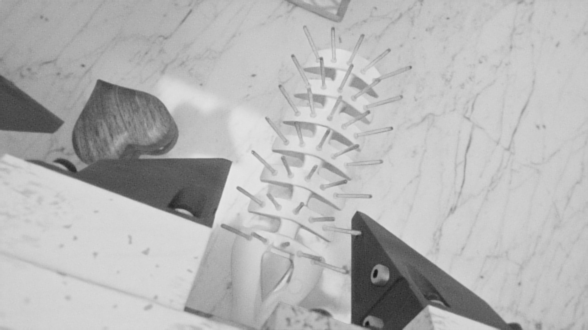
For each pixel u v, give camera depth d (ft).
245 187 0.839
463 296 0.351
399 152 0.903
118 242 0.216
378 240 0.407
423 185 0.891
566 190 0.933
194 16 0.924
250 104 0.887
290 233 0.478
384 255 0.380
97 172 0.273
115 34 0.888
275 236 0.471
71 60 0.860
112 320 0.178
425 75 0.962
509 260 0.872
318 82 0.536
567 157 0.956
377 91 0.558
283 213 0.480
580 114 0.992
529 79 0.998
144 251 0.219
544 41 1.035
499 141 0.943
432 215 0.876
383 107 0.926
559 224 0.909
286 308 0.185
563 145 0.963
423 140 0.918
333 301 0.804
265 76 0.908
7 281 0.171
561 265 0.885
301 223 0.478
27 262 0.182
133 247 0.218
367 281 0.392
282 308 0.184
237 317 0.463
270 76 0.910
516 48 1.017
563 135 0.970
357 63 0.543
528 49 1.021
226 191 0.832
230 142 0.859
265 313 0.456
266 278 0.799
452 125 0.937
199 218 0.291
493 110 0.962
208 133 0.858
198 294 0.775
